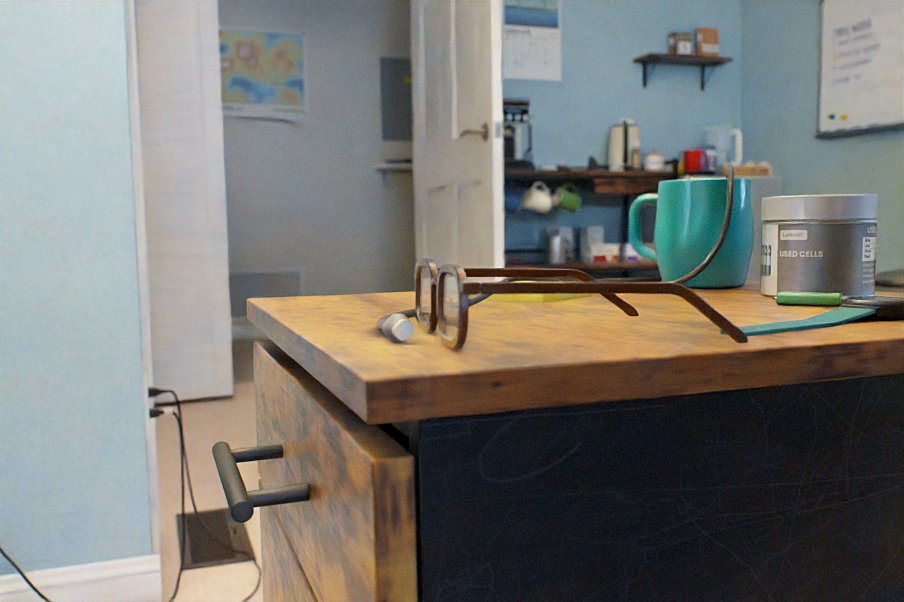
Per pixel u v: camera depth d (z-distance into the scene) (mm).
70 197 1376
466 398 337
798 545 406
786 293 575
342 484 388
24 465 1386
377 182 5118
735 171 3757
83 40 1363
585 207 4041
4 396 1368
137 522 1454
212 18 3073
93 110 1377
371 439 366
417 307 489
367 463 339
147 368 1709
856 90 3568
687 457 380
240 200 4855
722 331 433
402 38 5095
